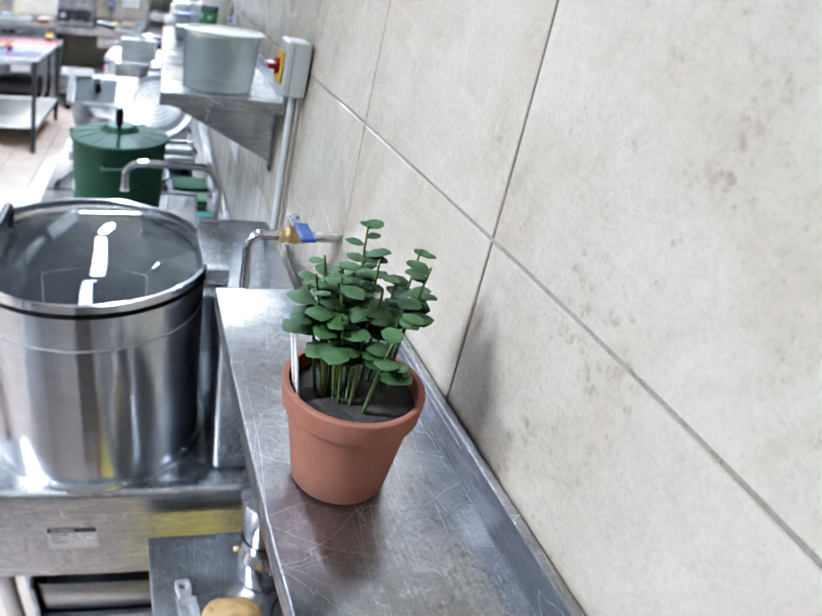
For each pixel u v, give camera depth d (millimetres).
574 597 460
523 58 538
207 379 1148
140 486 1013
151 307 895
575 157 474
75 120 2586
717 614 336
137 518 1028
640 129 410
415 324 478
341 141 1013
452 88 661
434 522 554
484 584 501
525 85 535
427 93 718
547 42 509
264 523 519
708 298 358
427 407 674
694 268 368
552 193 501
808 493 290
